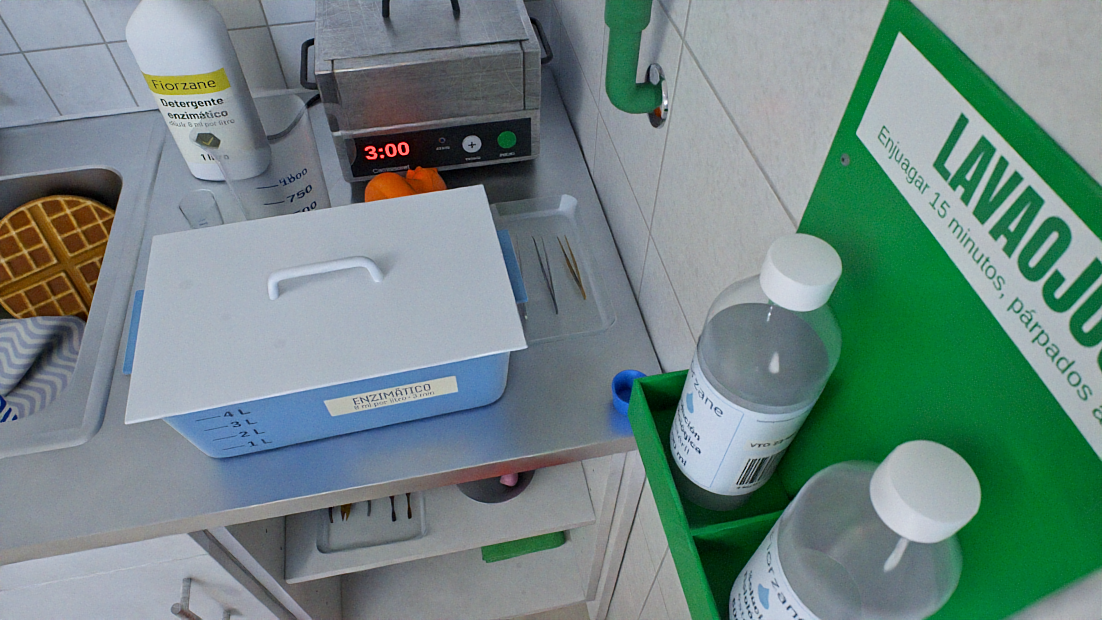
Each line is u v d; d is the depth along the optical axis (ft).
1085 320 0.692
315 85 2.522
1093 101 0.662
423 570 4.193
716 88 1.523
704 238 1.731
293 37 2.975
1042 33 0.706
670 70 1.782
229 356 1.831
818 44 1.111
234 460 2.030
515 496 3.131
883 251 1.008
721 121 1.524
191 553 2.395
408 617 4.022
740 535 1.319
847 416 1.173
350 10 2.575
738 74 1.407
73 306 2.854
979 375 0.854
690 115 1.696
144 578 2.477
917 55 0.872
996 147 0.771
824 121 1.129
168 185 2.770
